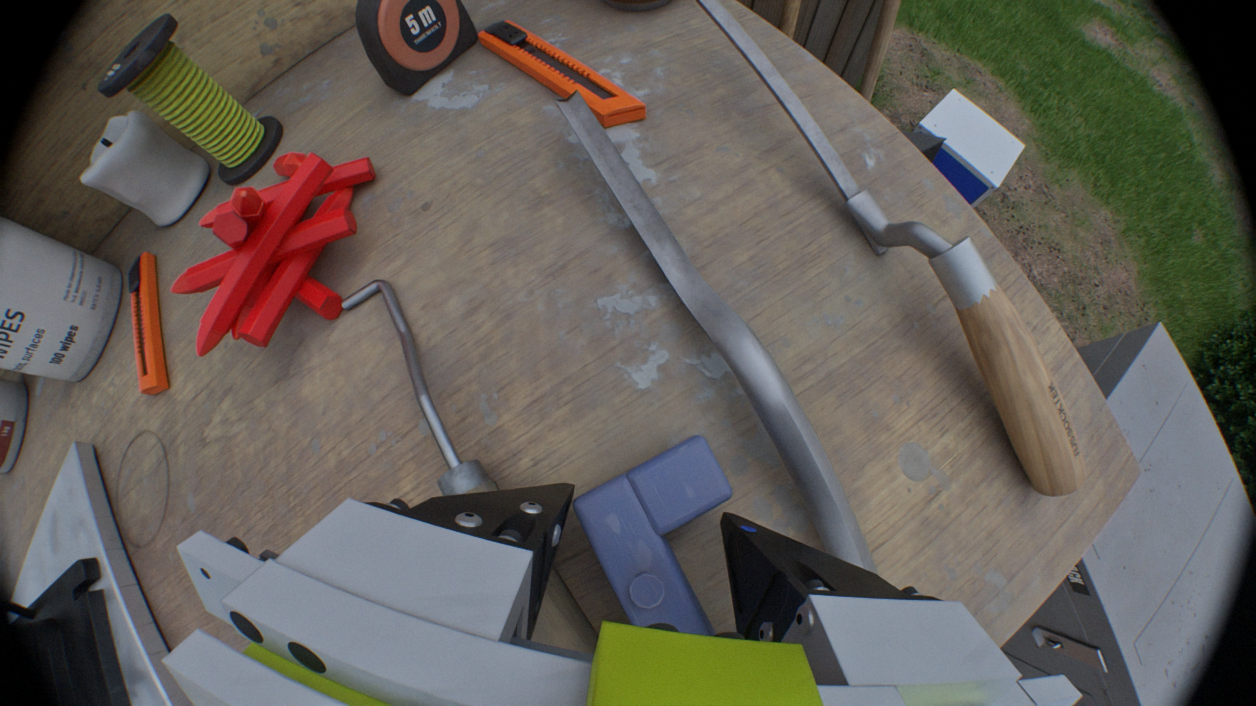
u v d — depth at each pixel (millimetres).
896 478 136
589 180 179
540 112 194
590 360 158
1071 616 383
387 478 154
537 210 178
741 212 168
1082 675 378
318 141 213
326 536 57
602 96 183
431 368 164
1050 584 116
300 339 175
